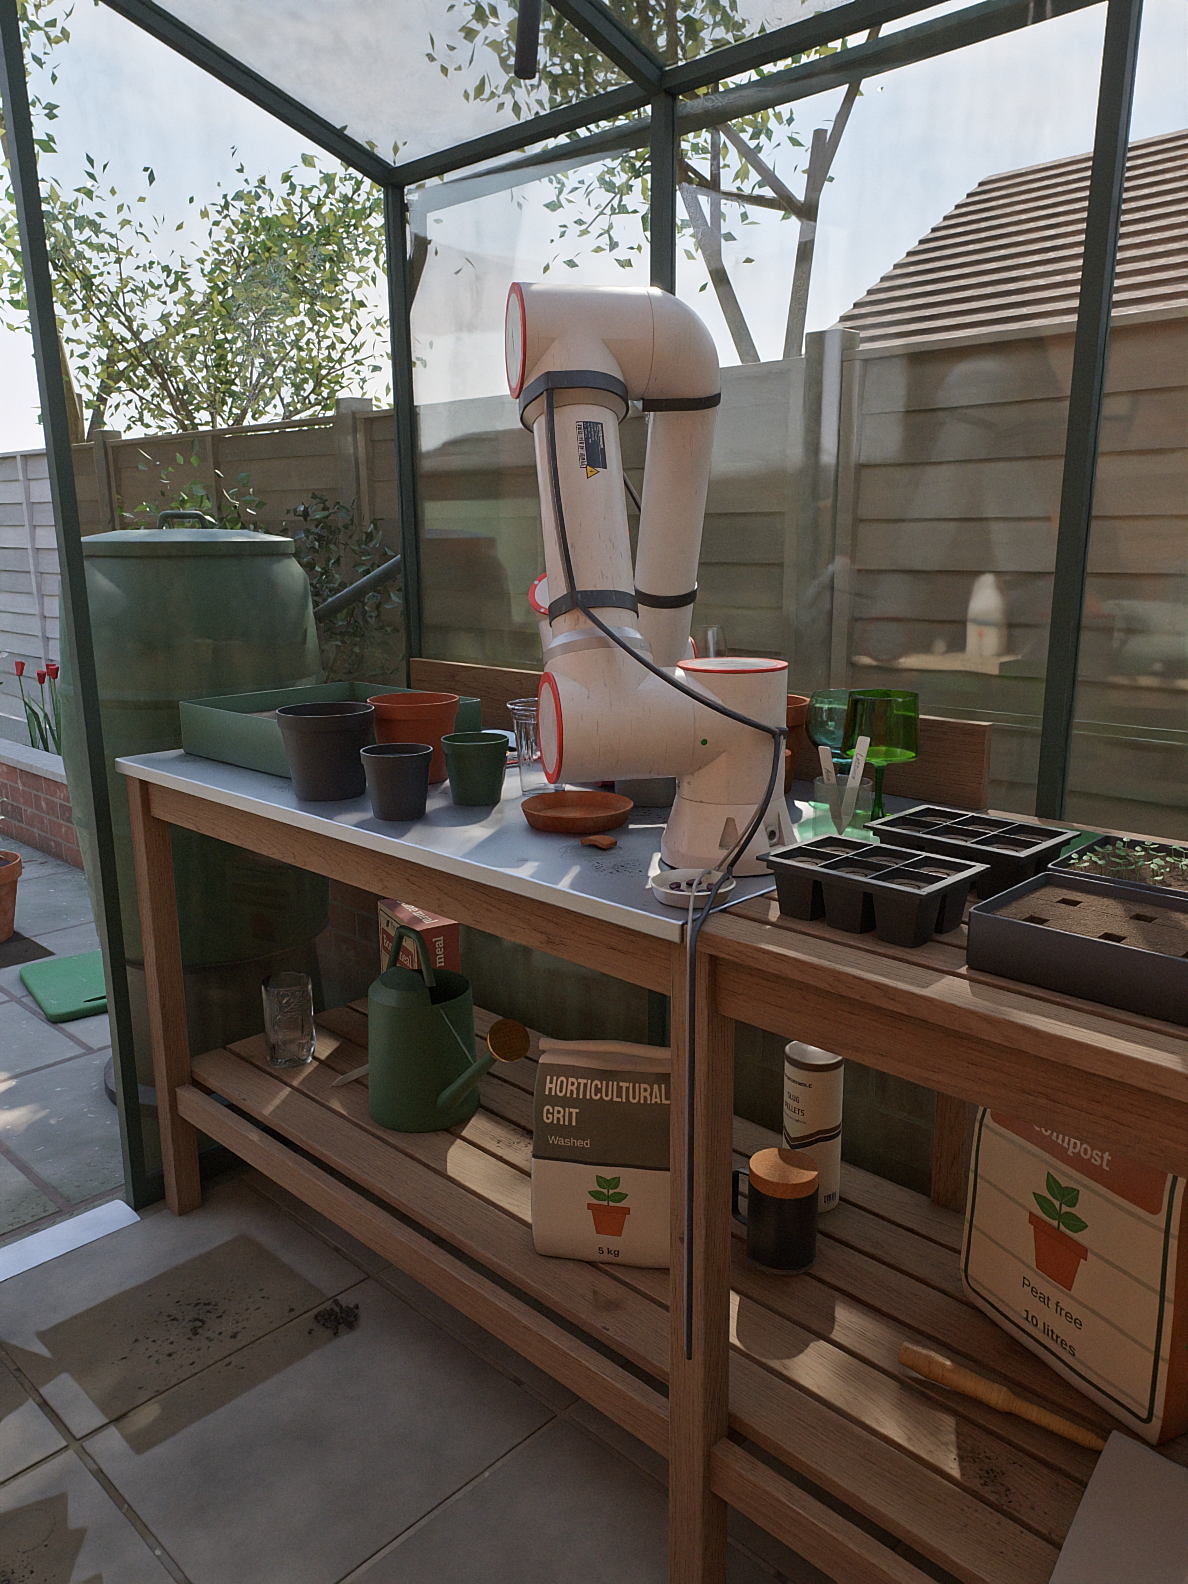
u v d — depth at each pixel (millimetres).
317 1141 1768
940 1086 946
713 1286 1170
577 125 1823
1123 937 923
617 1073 1422
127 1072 2008
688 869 1190
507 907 1293
